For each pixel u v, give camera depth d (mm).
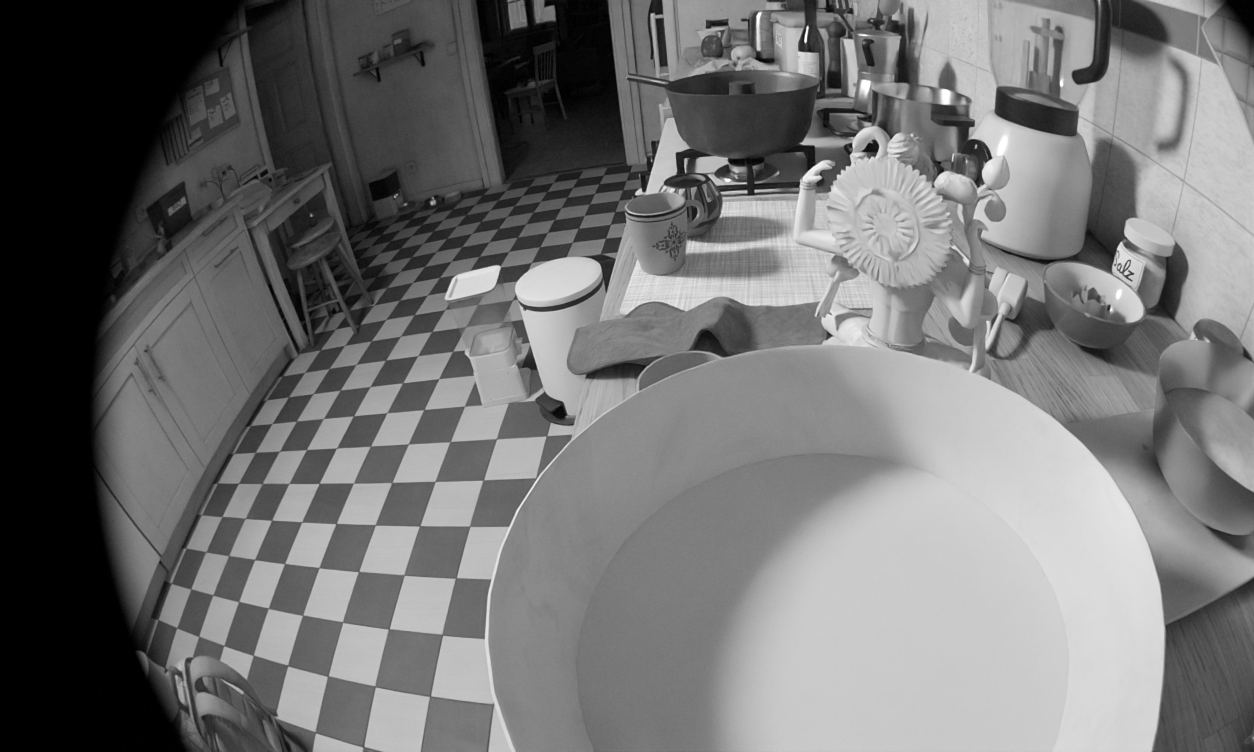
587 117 5052
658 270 574
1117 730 134
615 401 442
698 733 185
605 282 1719
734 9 2141
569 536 221
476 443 1746
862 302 524
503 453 1707
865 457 280
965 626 209
